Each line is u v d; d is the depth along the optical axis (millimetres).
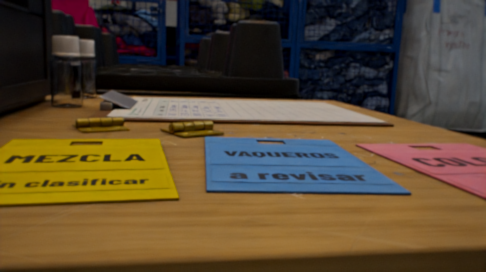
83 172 238
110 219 176
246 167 263
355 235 169
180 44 3752
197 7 3783
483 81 4452
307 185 230
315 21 3948
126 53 3722
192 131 379
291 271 152
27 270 136
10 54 448
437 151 337
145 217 180
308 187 226
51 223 169
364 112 605
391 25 4081
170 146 324
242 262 148
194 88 872
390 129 454
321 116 506
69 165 250
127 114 458
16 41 465
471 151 342
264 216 186
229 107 562
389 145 354
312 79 4037
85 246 150
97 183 218
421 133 435
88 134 359
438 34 4313
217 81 877
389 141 382
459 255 163
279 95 905
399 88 4502
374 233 172
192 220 178
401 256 158
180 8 3709
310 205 203
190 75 932
